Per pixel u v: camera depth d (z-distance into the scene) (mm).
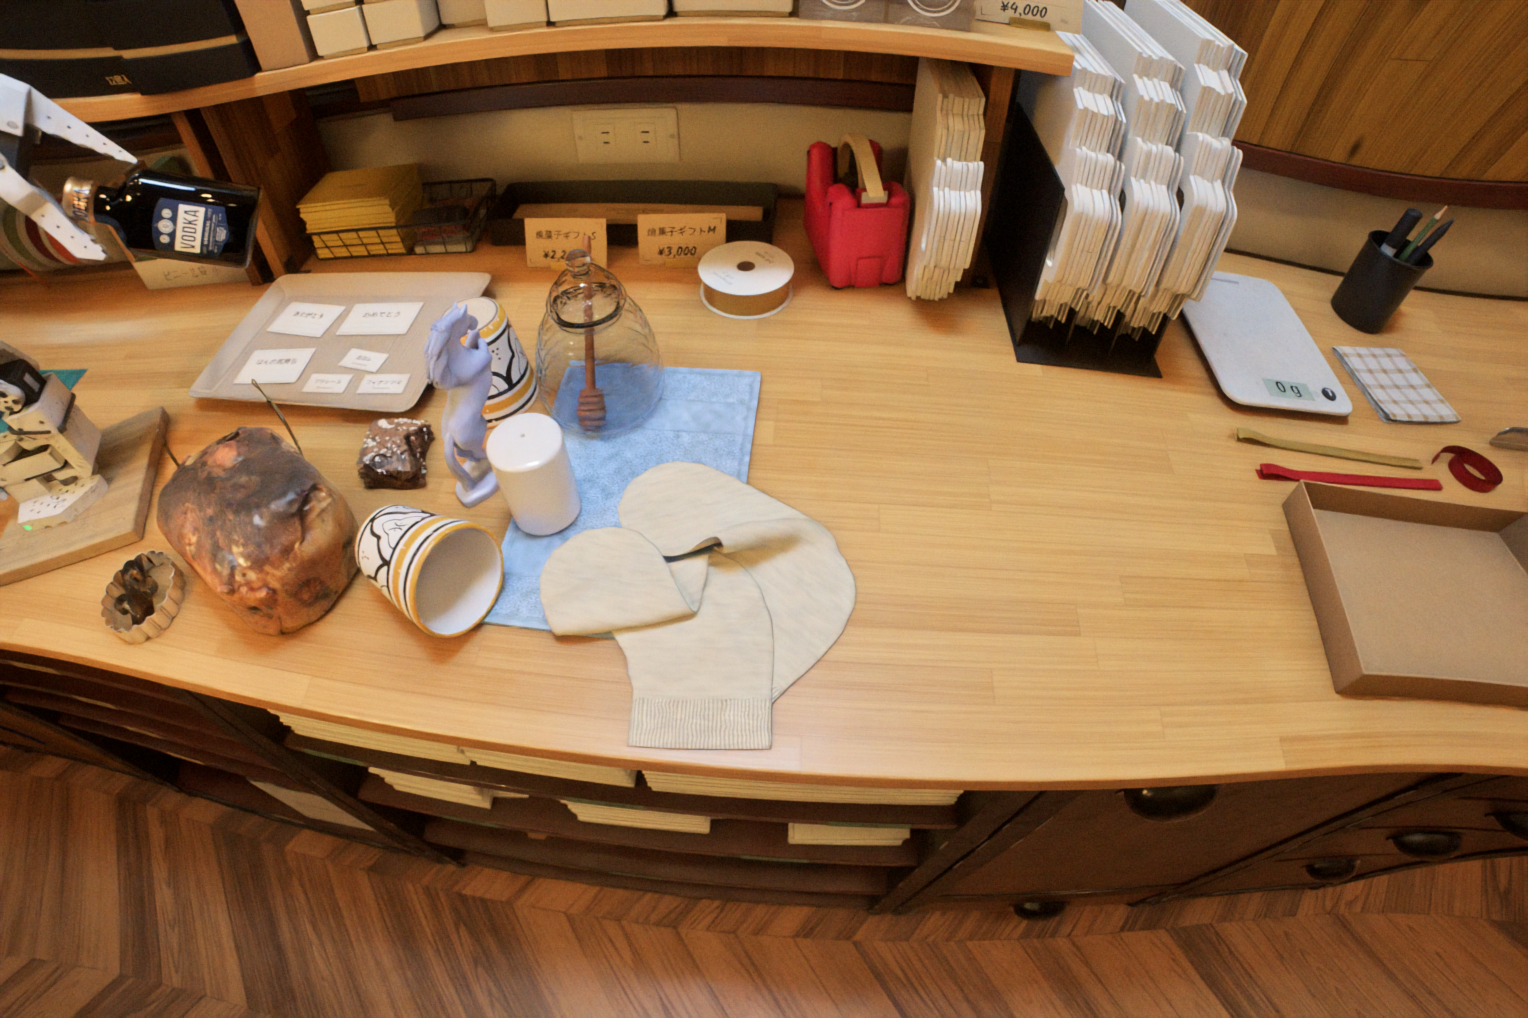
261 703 465
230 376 663
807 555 523
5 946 1018
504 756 628
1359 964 979
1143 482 563
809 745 443
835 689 465
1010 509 548
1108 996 996
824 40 478
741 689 462
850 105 694
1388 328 709
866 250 677
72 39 480
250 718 617
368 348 674
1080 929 1072
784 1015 1018
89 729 887
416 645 486
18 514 540
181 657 474
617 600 482
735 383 627
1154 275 535
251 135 642
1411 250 613
